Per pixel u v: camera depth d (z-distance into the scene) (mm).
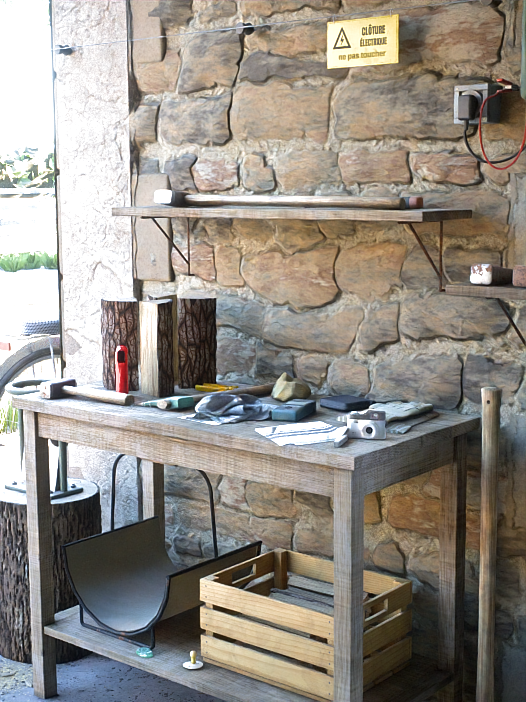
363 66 2773
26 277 16654
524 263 2550
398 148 2739
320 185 2898
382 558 2890
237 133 3047
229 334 3154
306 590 2812
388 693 2582
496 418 2441
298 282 2955
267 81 2958
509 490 2642
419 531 2825
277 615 2581
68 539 3212
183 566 3354
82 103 3389
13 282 15828
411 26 2668
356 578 2336
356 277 2849
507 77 2544
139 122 3250
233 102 3036
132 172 3300
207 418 2627
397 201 2579
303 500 3047
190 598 2882
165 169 3217
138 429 2640
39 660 3007
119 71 3277
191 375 3018
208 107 3088
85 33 3347
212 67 3056
